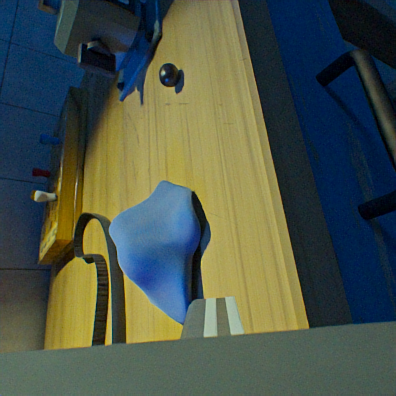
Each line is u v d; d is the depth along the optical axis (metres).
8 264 0.633
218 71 0.215
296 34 0.277
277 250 0.148
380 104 0.213
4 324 0.592
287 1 0.296
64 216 0.482
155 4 0.329
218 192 0.195
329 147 0.229
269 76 0.195
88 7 0.308
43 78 0.840
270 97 0.186
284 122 0.183
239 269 0.168
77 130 0.551
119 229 0.207
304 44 0.277
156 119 0.295
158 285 0.198
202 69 0.234
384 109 0.211
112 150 0.403
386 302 0.191
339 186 0.215
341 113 0.260
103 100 0.484
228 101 0.200
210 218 0.198
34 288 0.639
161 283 0.196
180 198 0.210
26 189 0.707
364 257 0.198
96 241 0.405
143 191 0.297
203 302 0.104
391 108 0.210
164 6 0.321
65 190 0.498
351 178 0.227
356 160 0.242
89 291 0.399
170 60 0.287
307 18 0.304
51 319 0.579
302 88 0.244
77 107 0.569
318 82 0.262
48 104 0.817
